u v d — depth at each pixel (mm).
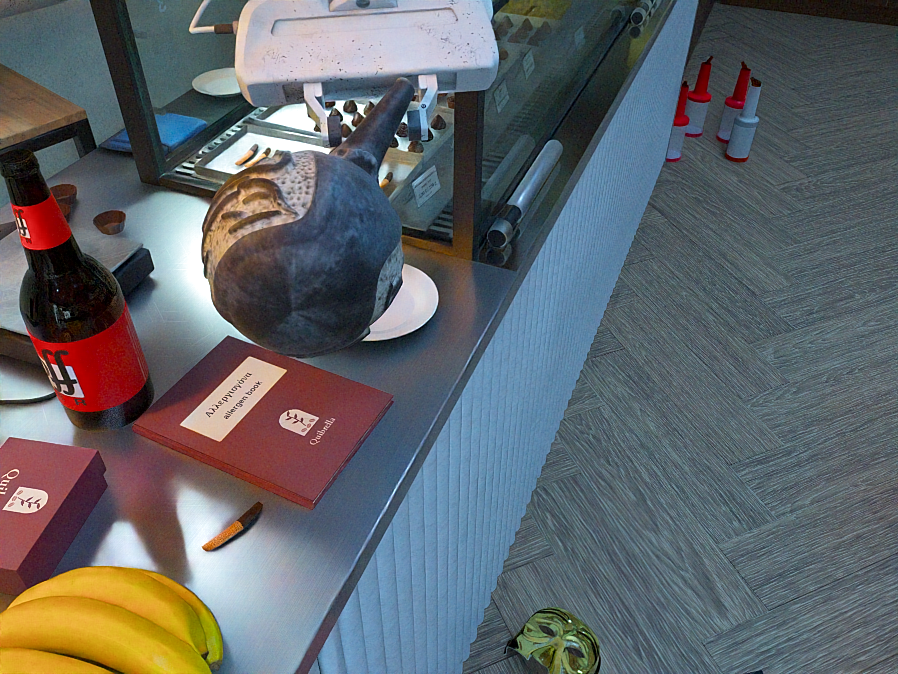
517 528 1615
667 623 1571
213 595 628
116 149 1194
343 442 739
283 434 746
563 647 1472
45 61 2182
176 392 788
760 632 1557
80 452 680
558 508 1785
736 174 2973
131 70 1014
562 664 1450
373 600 758
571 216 1284
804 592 1626
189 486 712
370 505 697
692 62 3820
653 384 2096
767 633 1556
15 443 687
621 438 1948
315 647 609
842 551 1702
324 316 469
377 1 594
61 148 2310
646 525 1751
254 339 486
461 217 949
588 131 1261
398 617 864
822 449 1925
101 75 2383
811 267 2512
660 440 1944
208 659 566
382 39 592
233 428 752
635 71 1484
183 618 552
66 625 514
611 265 2036
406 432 763
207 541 667
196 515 688
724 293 2405
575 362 1833
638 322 2295
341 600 639
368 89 613
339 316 471
